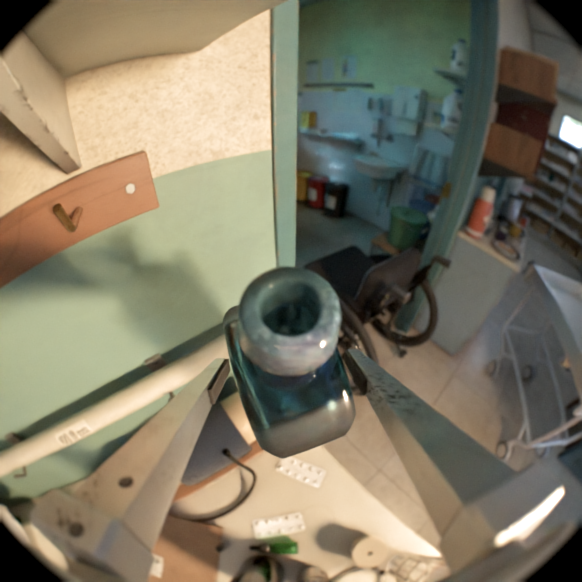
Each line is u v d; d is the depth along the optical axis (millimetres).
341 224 2741
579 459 504
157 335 268
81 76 85
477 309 1141
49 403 187
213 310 311
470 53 501
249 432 333
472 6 331
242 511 302
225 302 317
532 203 2813
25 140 81
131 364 260
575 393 956
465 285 1161
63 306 168
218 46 135
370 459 977
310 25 1842
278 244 318
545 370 1191
